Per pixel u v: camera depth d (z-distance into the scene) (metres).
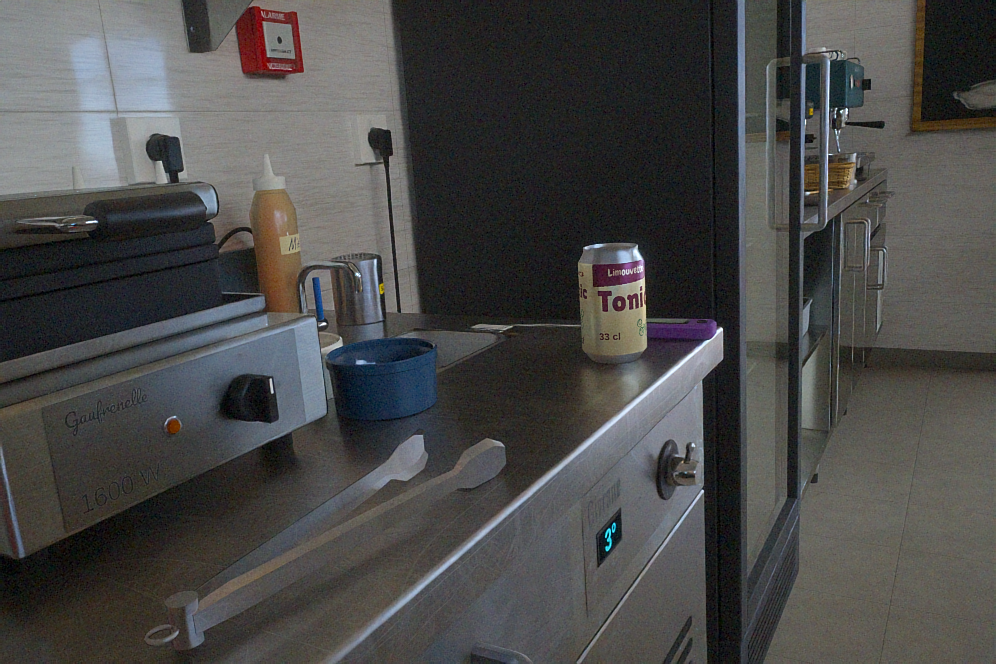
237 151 1.245
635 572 0.806
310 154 1.382
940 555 2.160
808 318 2.453
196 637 0.387
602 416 0.678
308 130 1.375
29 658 0.395
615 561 0.756
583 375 0.800
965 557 2.141
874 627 1.875
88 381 0.484
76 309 0.563
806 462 2.363
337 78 1.431
